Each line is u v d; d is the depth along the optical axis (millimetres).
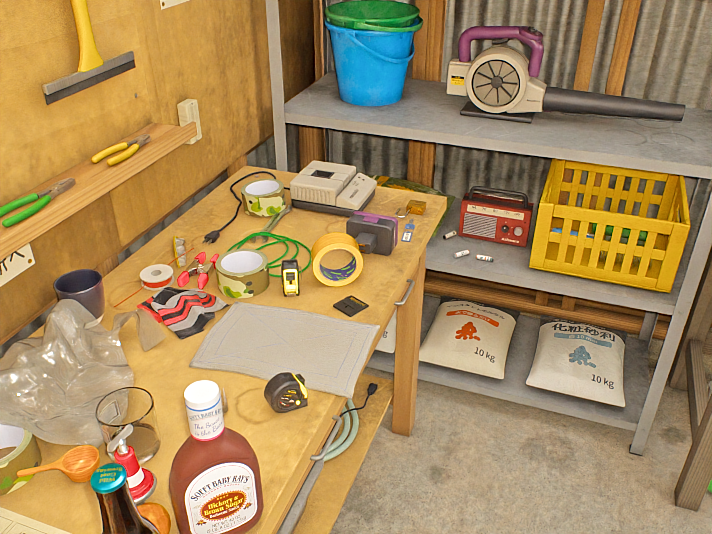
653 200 2048
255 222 1625
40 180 1164
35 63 1107
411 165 2351
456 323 2279
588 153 1651
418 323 1908
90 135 1261
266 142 2210
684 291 1742
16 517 905
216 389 776
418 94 2030
